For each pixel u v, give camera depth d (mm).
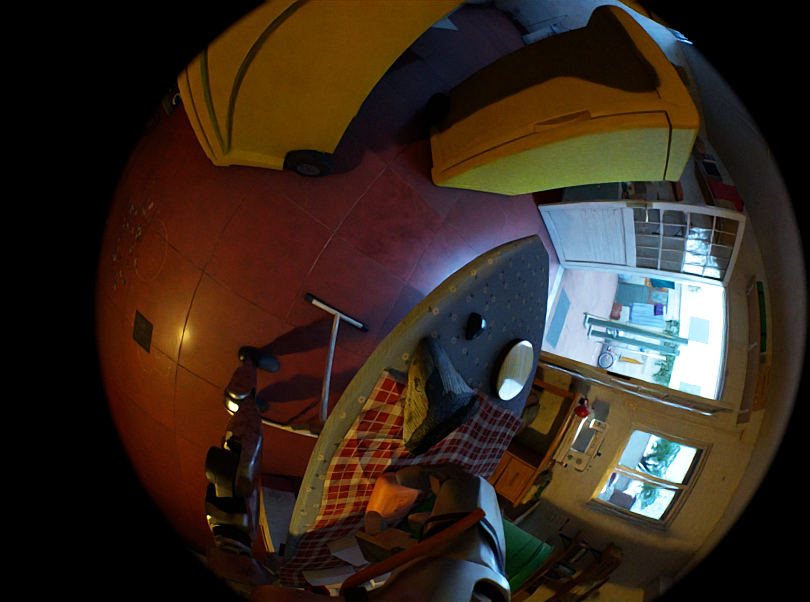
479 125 794
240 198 538
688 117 169
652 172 648
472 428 291
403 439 203
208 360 526
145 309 249
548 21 954
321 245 828
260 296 685
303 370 847
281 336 766
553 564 716
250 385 469
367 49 186
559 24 929
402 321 216
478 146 811
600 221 1560
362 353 1039
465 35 928
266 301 705
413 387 201
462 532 71
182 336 426
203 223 442
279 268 724
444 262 1281
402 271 1115
